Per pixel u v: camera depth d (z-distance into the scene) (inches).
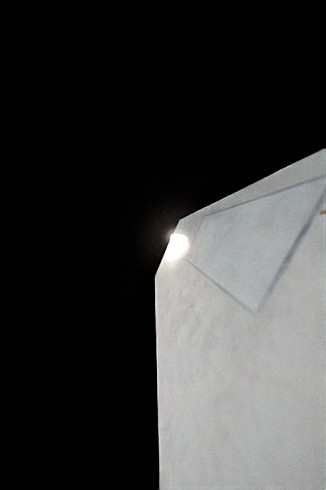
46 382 25.23
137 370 31.27
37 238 96.20
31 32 10.70
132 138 20.48
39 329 35.67
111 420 22.37
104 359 31.96
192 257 40.11
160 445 20.63
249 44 8.66
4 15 10.08
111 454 19.09
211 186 30.35
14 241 96.20
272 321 12.60
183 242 58.28
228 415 13.02
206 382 17.07
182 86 11.93
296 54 8.60
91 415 22.39
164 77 11.58
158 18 8.49
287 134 14.02
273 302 13.19
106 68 11.95
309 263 11.64
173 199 47.93
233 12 7.64
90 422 21.60
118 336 39.48
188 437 16.38
